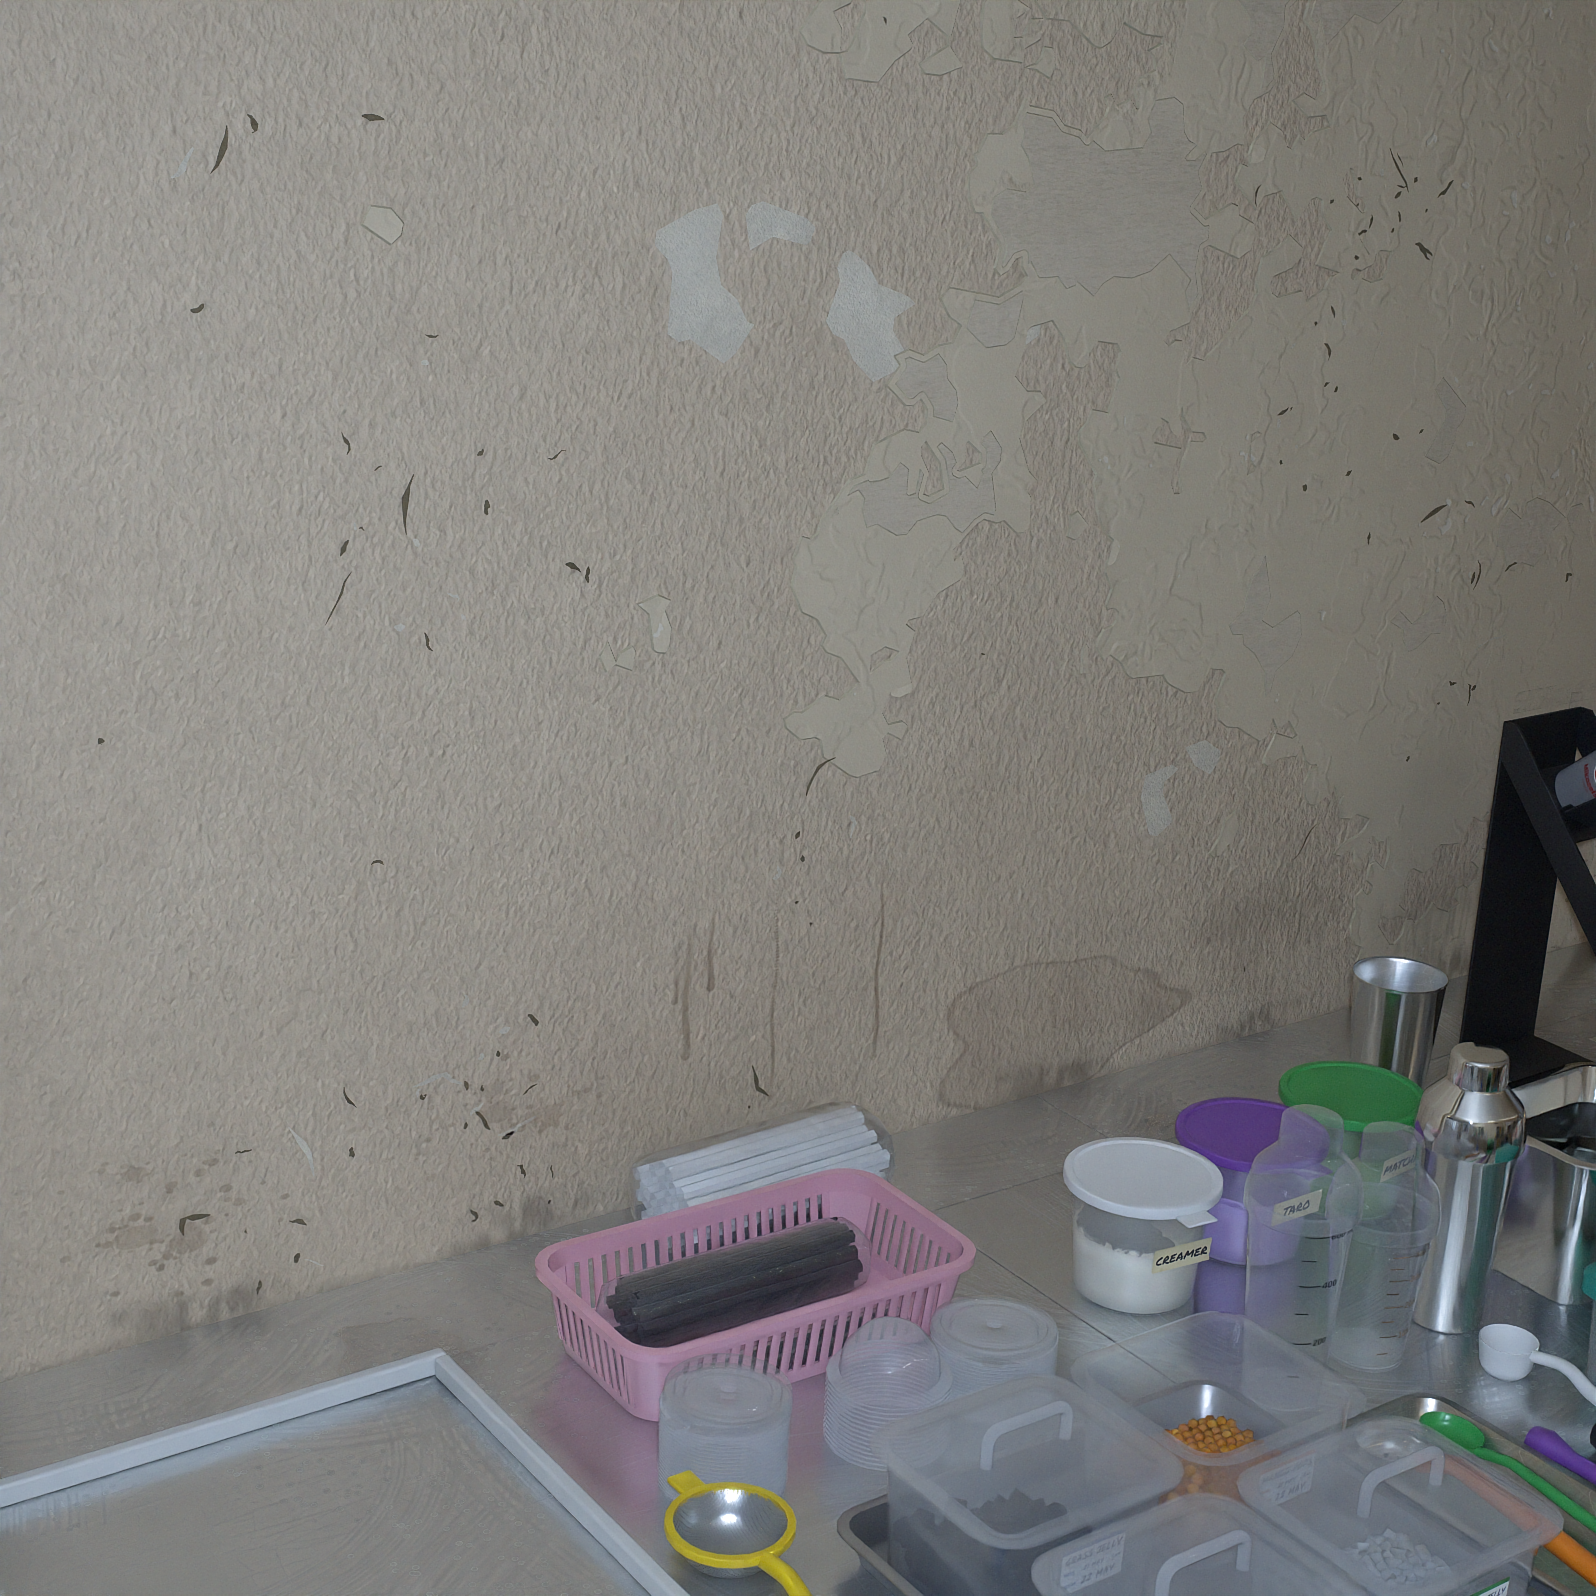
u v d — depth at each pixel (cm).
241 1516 174.2
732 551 207.2
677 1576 169.8
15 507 171.2
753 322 201.8
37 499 172.0
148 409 174.7
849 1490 180.3
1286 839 258.3
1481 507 260.8
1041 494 225.1
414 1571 169.1
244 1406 184.2
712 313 199.3
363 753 192.5
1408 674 261.7
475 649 195.6
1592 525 272.4
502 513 193.5
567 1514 176.1
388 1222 206.6
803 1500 178.9
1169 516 234.9
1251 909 258.3
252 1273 200.3
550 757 202.6
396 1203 206.5
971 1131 237.9
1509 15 242.0
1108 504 230.0
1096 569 231.7
